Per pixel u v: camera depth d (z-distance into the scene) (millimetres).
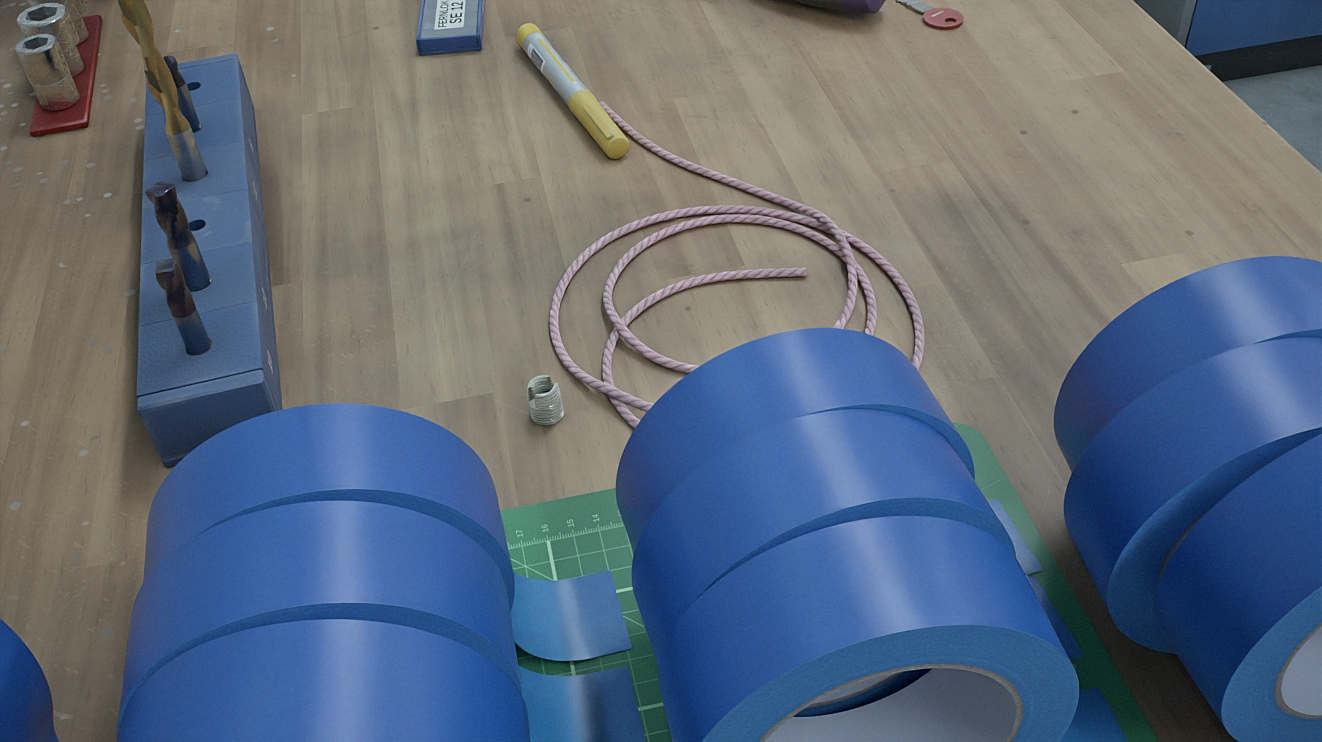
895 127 674
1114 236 595
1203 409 366
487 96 723
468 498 378
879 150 659
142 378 506
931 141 663
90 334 585
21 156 704
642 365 548
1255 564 332
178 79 625
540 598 450
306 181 669
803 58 734
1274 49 2327
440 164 674
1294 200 607
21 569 483
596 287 589
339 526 341
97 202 666
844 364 377
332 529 340
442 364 556
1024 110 679
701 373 383
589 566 465
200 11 824
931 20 754
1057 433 442
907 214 617
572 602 452
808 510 334
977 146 657
